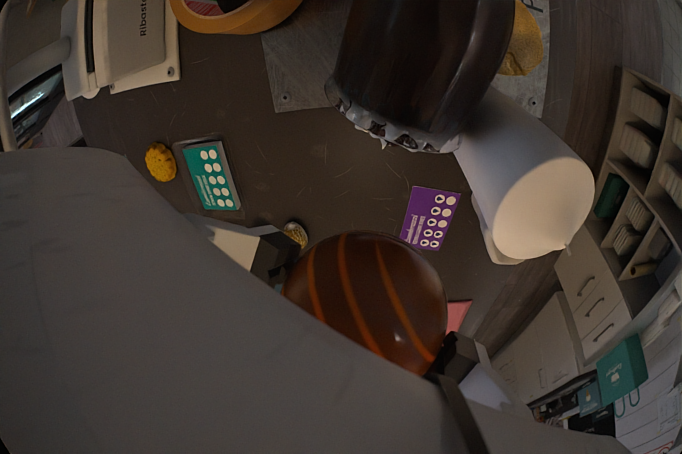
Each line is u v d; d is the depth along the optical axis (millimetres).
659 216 406
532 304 1854
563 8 95
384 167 242
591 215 1019
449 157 223
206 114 224
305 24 160
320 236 316
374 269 66
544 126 101
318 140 232
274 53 179
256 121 226
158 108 219
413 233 290
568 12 95
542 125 101
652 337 418
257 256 81
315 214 293
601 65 572
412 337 60
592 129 816
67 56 83
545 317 1608
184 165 271
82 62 95
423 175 240
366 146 230
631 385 379
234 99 211
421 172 238
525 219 96
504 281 326
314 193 274
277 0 110
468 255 301
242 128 232
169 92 206
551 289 1659
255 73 193
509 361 2107
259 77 196
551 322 1500
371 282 64
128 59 126
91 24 73
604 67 569
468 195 246
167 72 183
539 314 1717
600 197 915
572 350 1126
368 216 284
